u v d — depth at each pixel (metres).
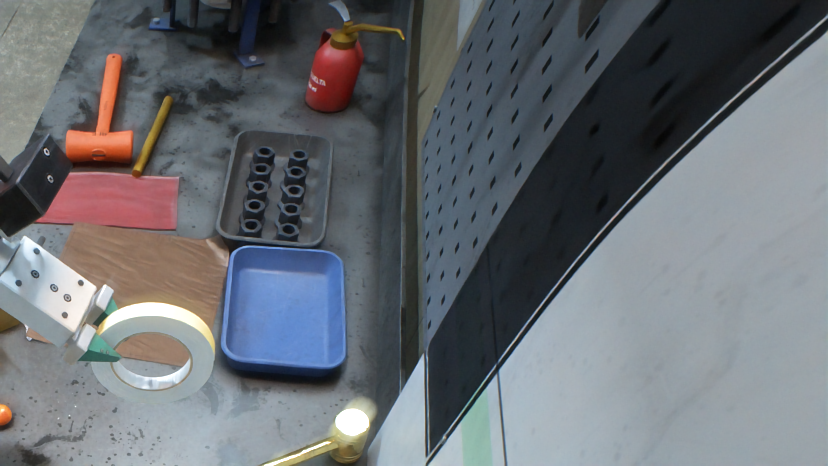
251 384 0.986
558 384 0.439
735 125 0.366
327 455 0.914
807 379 0.289
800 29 0.364
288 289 1.079
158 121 1.317
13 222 0.515
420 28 1.329
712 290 0.337
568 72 0.543
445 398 0.646
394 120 1.210
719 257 0.341
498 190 0.612
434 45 1.176
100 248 1.160
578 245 0.453
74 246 1.166
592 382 0.402
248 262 1.100
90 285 0.626
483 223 0.632
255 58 1.426
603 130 0.466
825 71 0.341
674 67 0.426
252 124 1.324
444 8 1.177
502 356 0.533
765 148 0.345
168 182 1.240
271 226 1.160
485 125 0.688
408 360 0.945
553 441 0.431
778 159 0.337
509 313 0.535
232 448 0.929
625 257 0.401
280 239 1.113
